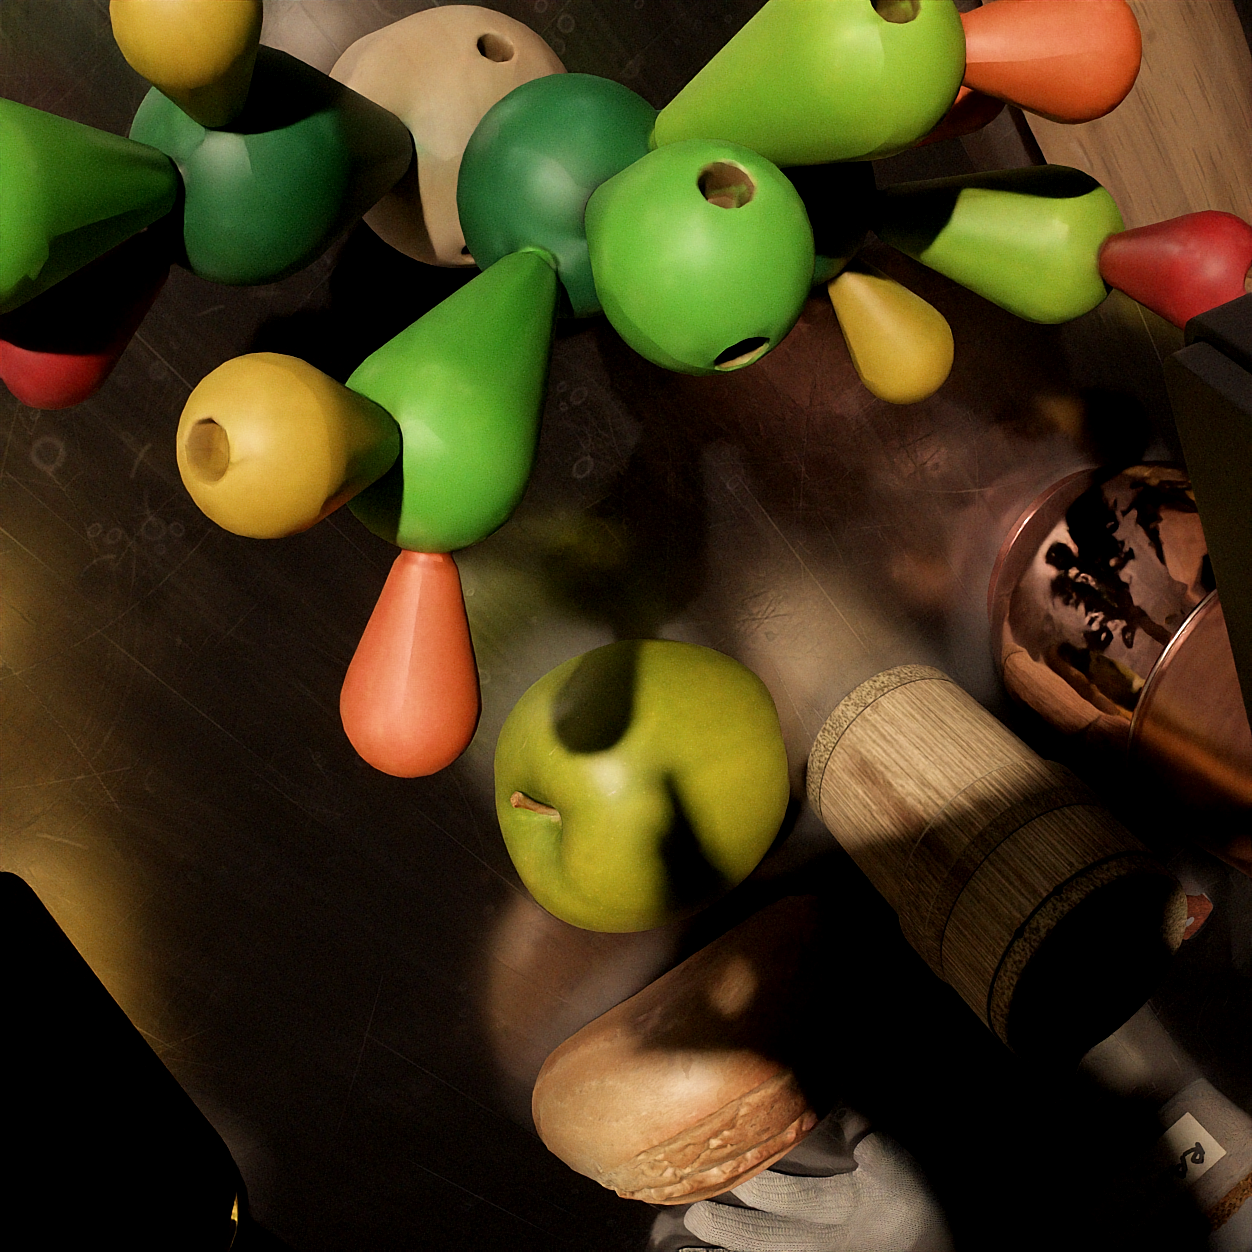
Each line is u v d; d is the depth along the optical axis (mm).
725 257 196
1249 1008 846
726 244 196
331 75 356
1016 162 474
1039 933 448
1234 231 270
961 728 523
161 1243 86
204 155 239
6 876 85
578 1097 532
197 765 443
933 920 486
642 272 199
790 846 582
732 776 434
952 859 481
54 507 384
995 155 469
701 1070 518
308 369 187
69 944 89
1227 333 70
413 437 213
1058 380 529
